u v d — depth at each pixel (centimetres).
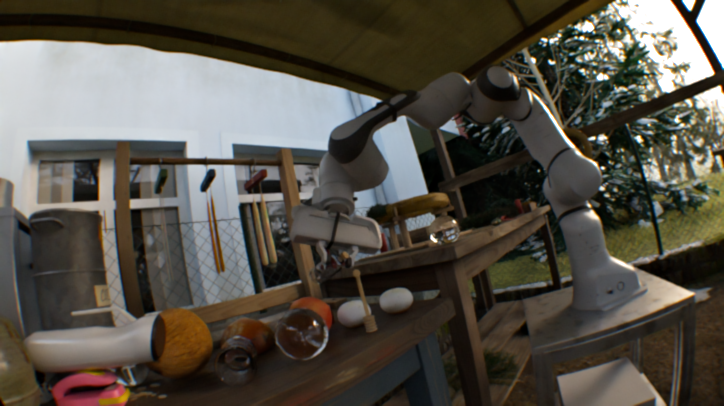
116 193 48.8
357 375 33.9
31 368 12.8
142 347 23.3
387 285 80.1
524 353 105.3
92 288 30.4
